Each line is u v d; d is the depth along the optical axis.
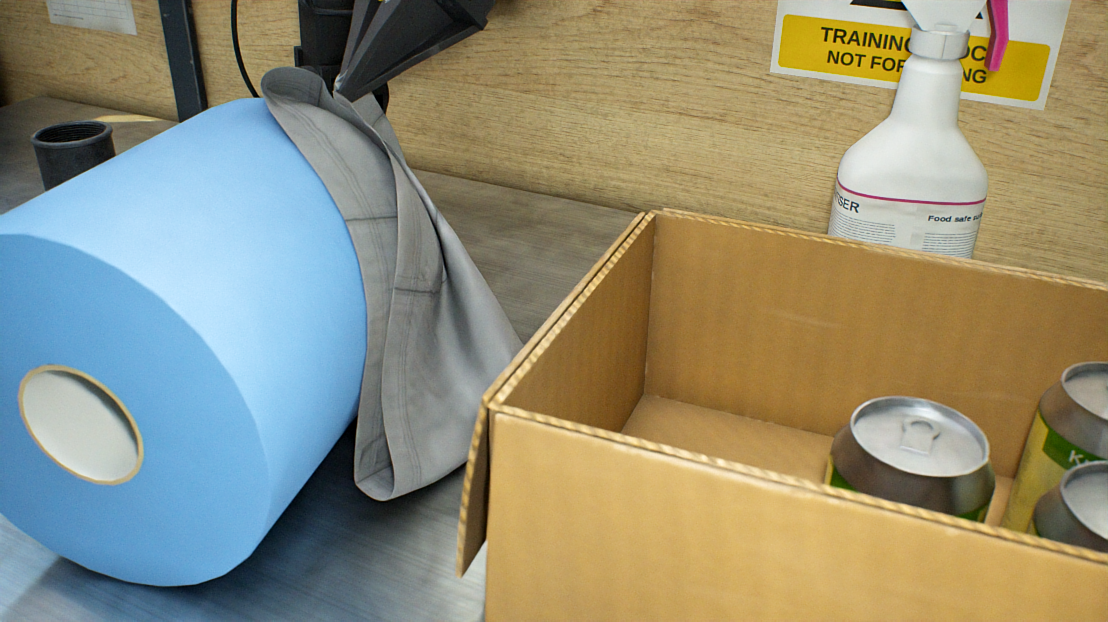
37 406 0.429
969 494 0.363
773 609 0.346
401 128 0.970
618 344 0.533
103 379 0.398
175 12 1.025
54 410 0.439
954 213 0.622
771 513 0.336
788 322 0.550
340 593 0.460
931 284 0.506
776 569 0.341
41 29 1.152
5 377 0.414
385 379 0.498
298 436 0.419
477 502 0.427
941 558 0.317
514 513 0.377
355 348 0.466
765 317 0.554
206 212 0.416
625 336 0.543
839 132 0.772
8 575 0.465
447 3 0.506
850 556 0.329
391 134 0.552
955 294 0.504
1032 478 0.427
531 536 0.378
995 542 0.309
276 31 0.988
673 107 0.827
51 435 0.434
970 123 0.723
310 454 0.438
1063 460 0.407
